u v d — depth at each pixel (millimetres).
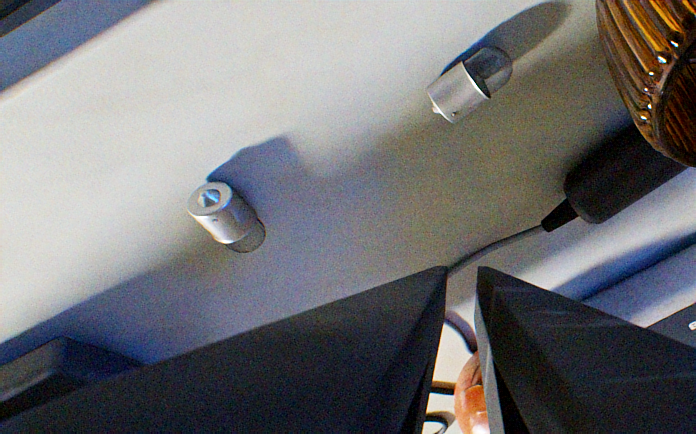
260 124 206
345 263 277
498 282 85
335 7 185
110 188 203
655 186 270
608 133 276
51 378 230
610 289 371
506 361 73
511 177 274
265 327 56
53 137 183
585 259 353
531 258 331
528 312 70
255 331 54
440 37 206
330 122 216
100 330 252
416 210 268
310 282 278
